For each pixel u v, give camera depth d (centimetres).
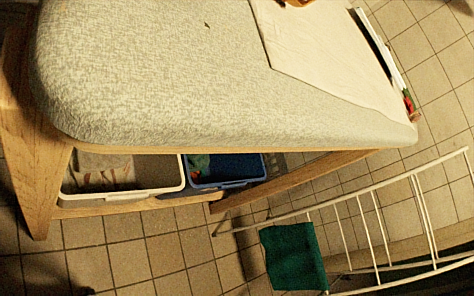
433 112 80.1
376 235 95.1
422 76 83.2
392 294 177.5
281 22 17.7
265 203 139.1
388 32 93.2
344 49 28.8
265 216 135.2
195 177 98.7
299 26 20.3
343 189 108.5
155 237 92.6
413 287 163.3
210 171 108.9
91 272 72.4
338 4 43.1
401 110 43.4
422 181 82.6
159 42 9.1
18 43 9.4
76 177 69.7
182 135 9.8
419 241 80.8
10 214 62.0
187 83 9.3
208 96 9.8
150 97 8.1
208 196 104.4
